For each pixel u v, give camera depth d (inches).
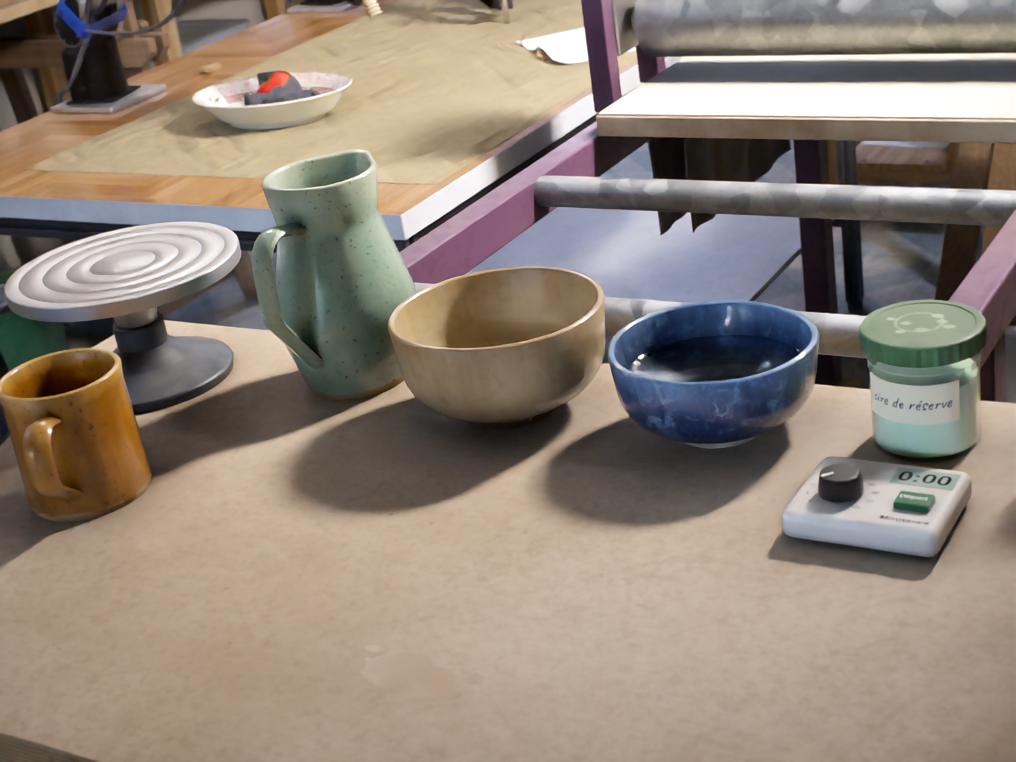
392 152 81.80
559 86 89.11
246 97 89.75
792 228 125.34
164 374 48.52
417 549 38.09
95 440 41.33
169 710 33.48
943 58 70.75
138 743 32.57
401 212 72.68
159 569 39.01
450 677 33.05
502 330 46.14
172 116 95.90
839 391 42.47
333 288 44.71
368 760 30.96
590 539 37.35
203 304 155.29
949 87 66.56
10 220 86.33
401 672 33.48
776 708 30.61
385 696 32.82
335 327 44.92
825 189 60.81
